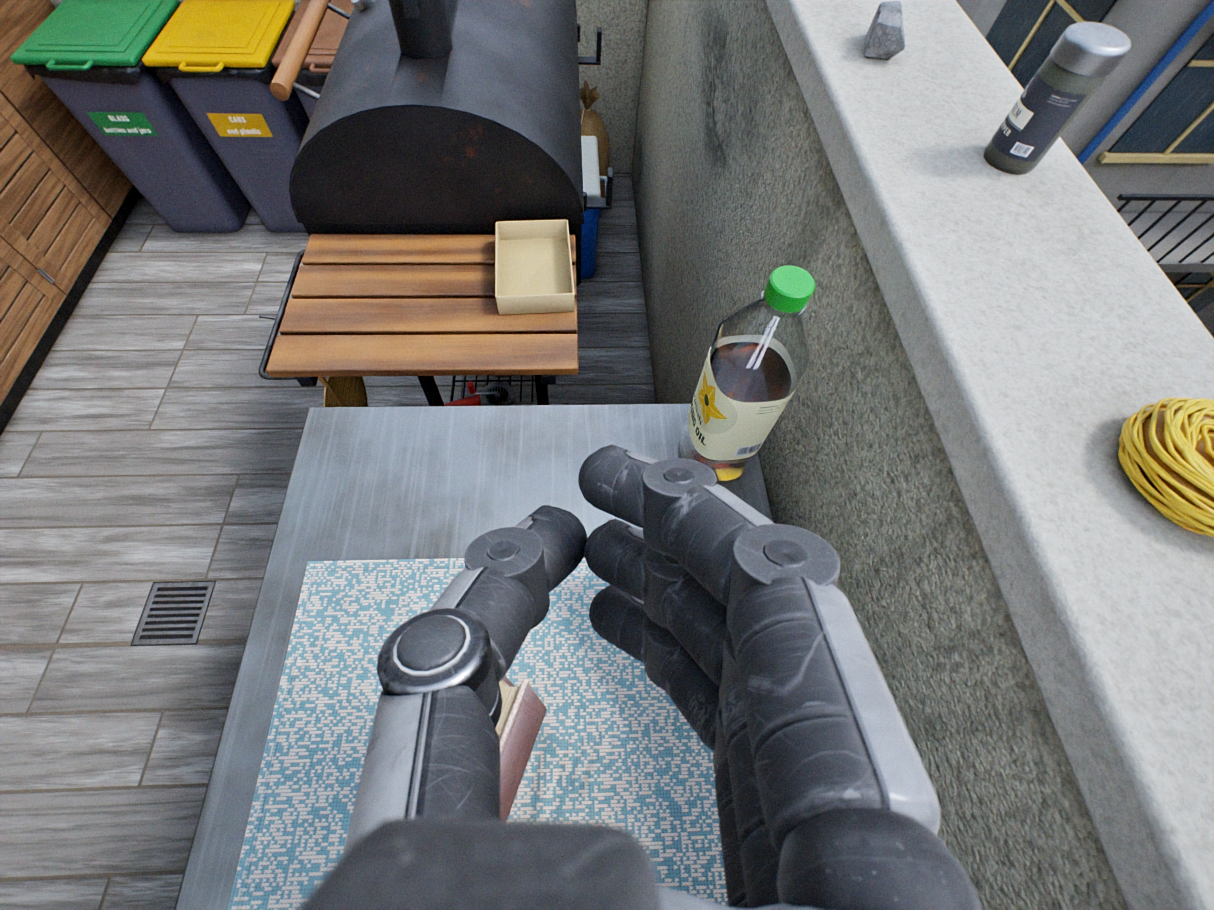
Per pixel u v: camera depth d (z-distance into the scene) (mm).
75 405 1595
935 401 360
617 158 2143
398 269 772
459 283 762
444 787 107
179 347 1709
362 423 658
